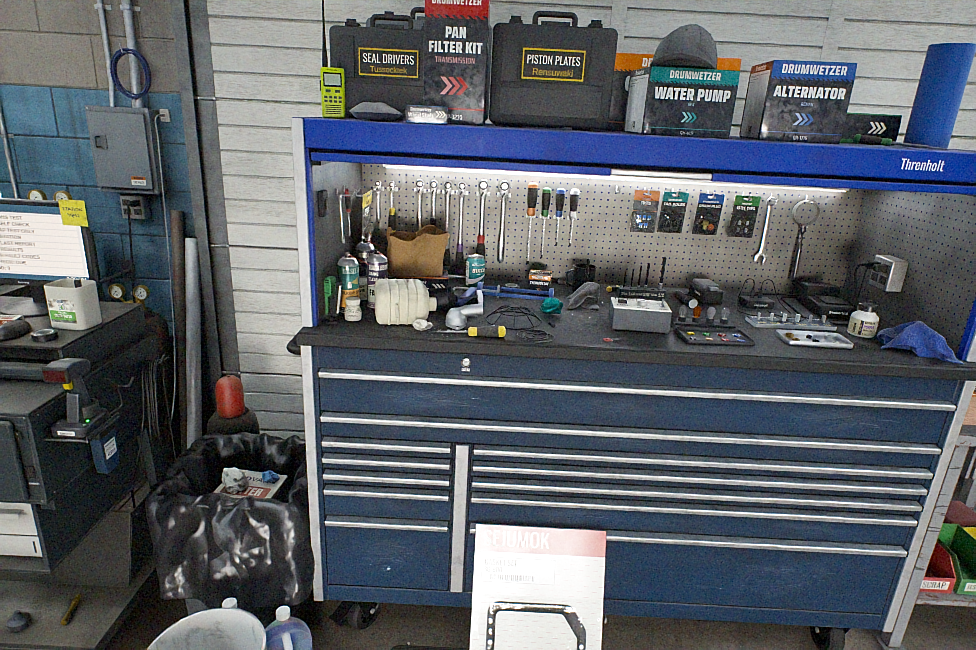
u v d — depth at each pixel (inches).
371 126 60.78
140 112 98.41
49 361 69.16
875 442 70.20
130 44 97.04
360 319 70.90
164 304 112.73
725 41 94.72
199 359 109.64
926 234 74.35
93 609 76.47
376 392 69.60
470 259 83.07
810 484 71.19
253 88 98.16
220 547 73.74
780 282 91.16
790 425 69.99
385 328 68.59
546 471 71.21
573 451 71.20
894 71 95.63
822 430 70.12
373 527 74.20
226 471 81.41
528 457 71.99
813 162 61.13
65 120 102.45
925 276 74.13
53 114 102.21
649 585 77.72
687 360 66.27
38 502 63.45
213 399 118.72
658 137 60.66
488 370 68.46
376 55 68.58
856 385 68.22
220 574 73.74
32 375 65.30
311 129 60.98
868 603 77.98
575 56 65.71
